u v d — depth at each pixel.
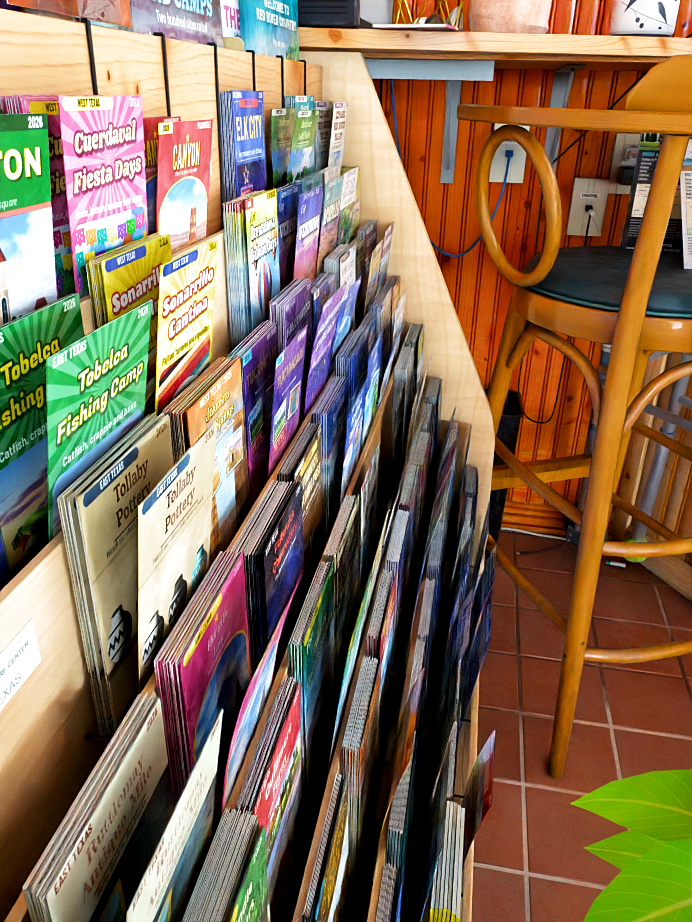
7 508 0.354
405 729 0.589
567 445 1.825
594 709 1.371
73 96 0.390
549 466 1.511
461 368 1.241
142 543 0.341
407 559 0.836
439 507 0.885
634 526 1.733
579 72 1.484
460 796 0.849
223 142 0.713
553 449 1.837
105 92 0.492
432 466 1.231
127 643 0.395
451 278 1.703
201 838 0.366
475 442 1.294
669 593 1.699
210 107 0.675
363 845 0.613
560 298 1.069
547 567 1.783
